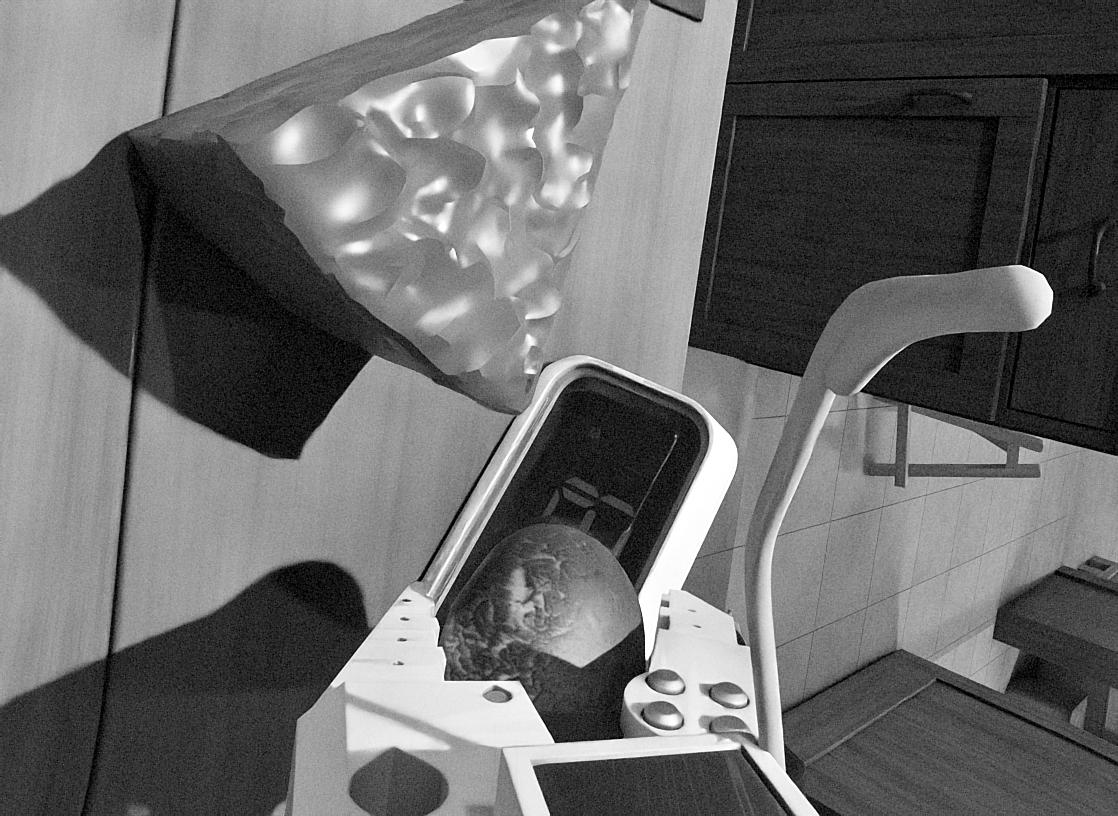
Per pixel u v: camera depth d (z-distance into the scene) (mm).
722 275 1569
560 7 180
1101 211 1155
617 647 178
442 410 252
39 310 175
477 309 172
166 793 208
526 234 179
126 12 179
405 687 127
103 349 185
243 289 206
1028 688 3676
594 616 175
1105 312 1146
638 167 298
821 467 2253
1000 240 1228
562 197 184
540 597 173
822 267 1430
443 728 119
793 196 1476
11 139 168
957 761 2157
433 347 168
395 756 113
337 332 204
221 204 166
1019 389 1217
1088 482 4169
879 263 1361
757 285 1516
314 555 229
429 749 114
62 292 178
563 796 86
